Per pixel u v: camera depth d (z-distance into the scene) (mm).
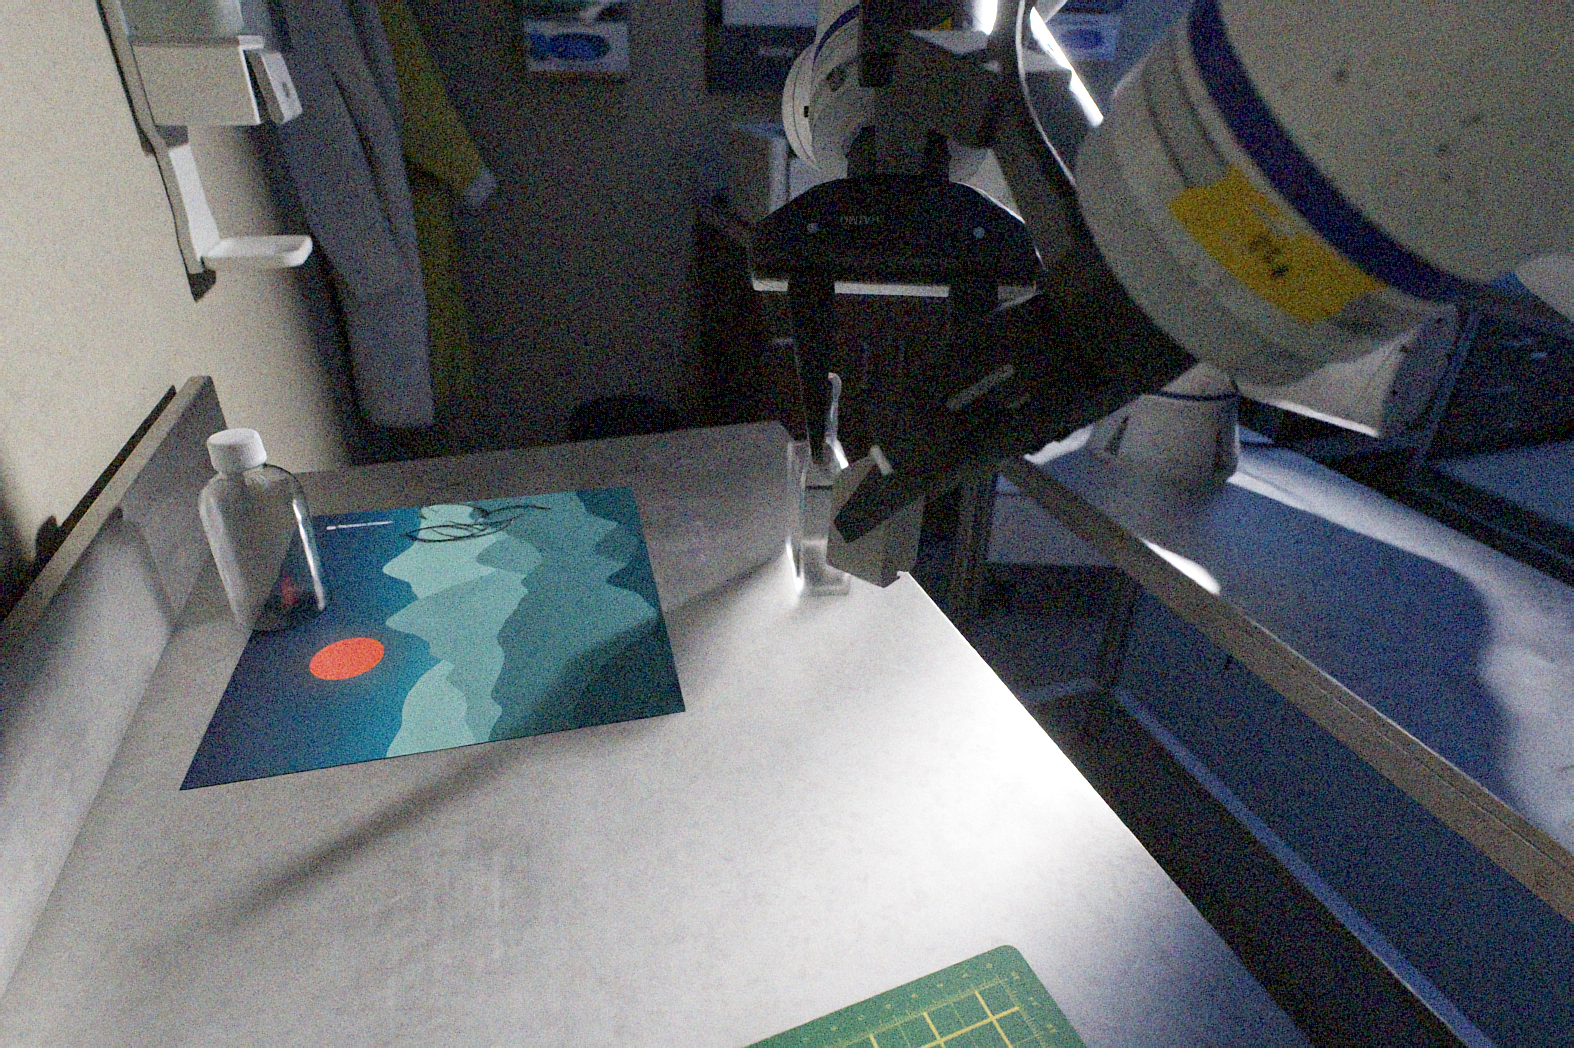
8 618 439
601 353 2509
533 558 690
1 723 397
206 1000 371
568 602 637
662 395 2628
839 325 2047
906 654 590
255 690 546
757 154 1903
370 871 429
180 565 629
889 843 450
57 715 443
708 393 2595
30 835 406
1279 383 235
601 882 426
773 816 464
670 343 2561
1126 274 224
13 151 543
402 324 1642
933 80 277
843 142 458
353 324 1569
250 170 1127
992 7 466
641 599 642
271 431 1043
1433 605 923
